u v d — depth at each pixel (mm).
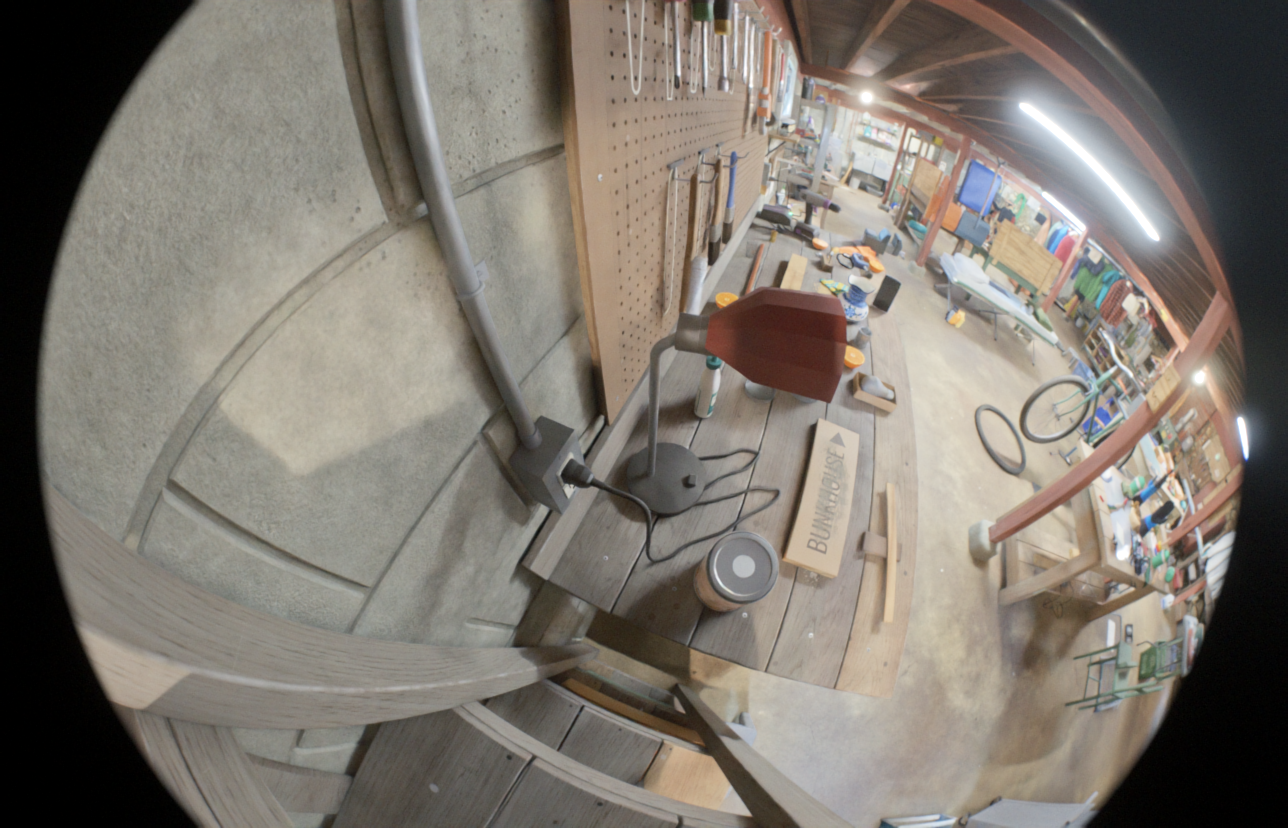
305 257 106
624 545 571
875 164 4989
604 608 503
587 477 381
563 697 448
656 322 608
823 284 1107
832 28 1104
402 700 146
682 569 543
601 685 720
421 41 88
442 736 194
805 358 283
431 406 234
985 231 2333
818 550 533
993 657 842
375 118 101
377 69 81
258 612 86
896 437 697
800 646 447
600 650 1151
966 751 557
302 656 92
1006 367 2225
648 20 203
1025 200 3377
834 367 277
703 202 617
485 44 124
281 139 61
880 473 641
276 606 112
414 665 192
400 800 129
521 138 203
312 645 109
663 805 181
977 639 941
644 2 180
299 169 79
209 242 50
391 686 139
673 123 362
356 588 193
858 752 763
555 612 723
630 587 525
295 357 119
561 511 428
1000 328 2681
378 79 85
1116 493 504
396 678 153
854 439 675
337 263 129
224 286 67
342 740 145
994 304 2260
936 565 1249
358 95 85
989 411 1869
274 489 117
